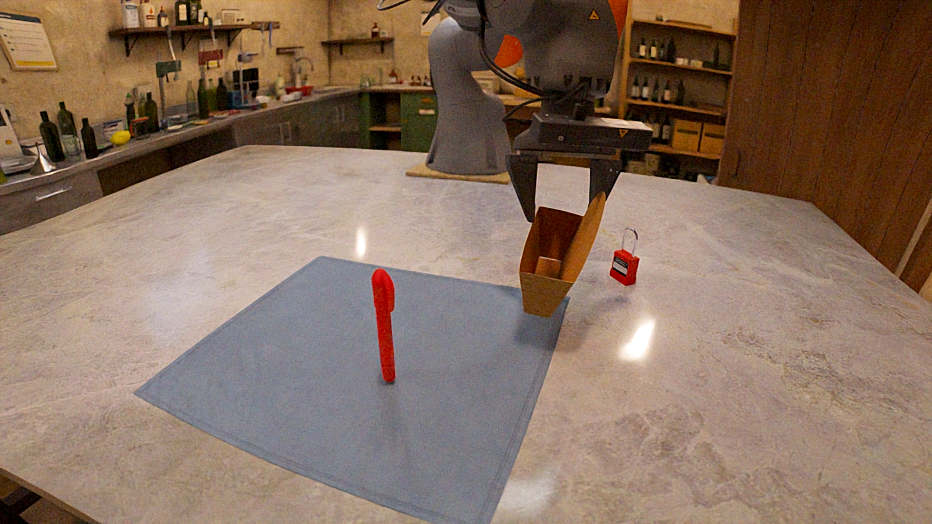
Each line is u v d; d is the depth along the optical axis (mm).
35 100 1786
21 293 580
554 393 456
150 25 2197
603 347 529
